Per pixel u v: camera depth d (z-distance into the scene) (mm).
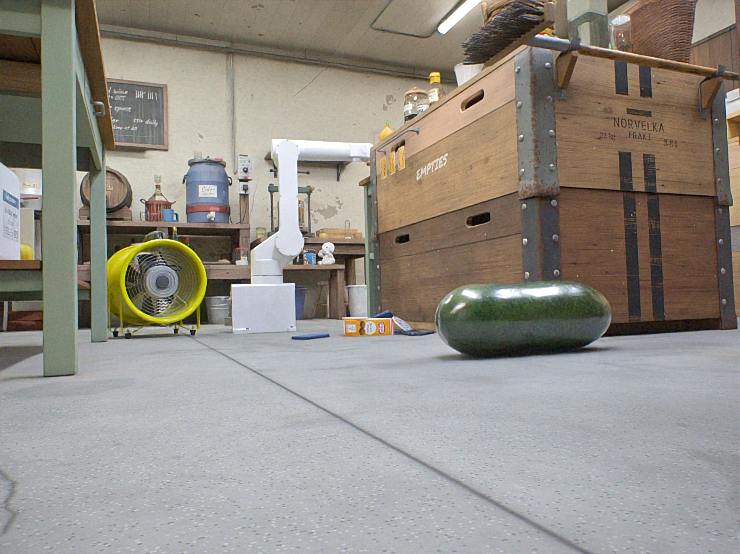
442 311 1183
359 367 1080
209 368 1137
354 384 859
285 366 1134
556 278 1593
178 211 4434
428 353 1322
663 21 1848
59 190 1088
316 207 4863
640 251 1722
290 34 4543
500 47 1518
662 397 680
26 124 1623
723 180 1867
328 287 4461
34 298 2091
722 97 1885
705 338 1523
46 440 547
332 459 452
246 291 2542
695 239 1815
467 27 4511
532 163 1591
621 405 638
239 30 4453
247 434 548
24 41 1347
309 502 356
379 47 4822
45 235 1075
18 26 1084
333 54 4932
